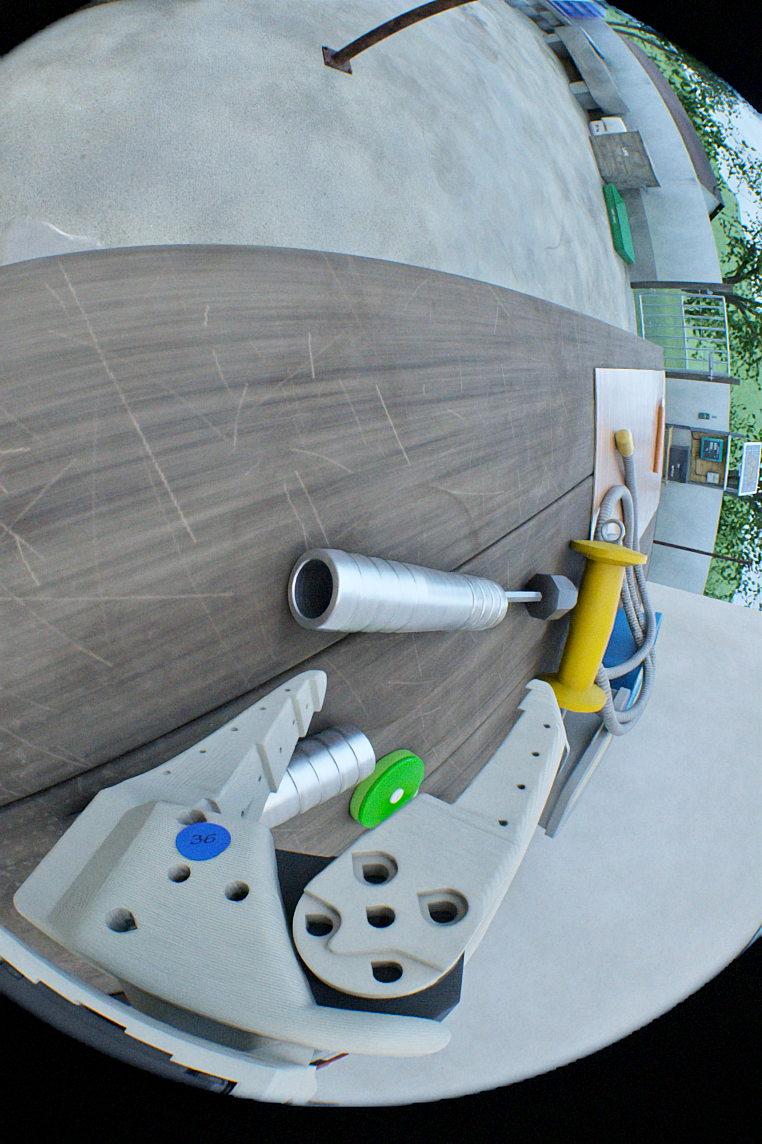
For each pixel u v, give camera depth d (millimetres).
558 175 2054
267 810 116
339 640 164
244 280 106
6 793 79
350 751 144
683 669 595
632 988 135
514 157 1650
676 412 3616
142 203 706
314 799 129
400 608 138
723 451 3272
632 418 428
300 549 139
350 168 1039
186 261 94
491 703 278
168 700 115
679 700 533
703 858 261
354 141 1018
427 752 229
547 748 71
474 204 1471
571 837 380
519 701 321
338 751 142
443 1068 109
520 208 1734
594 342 305
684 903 216
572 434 288
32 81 329
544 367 239
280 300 116
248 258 105
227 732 86
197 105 678
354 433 145
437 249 1365
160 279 91
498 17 1391
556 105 2050
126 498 98
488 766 69
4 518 78
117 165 628
